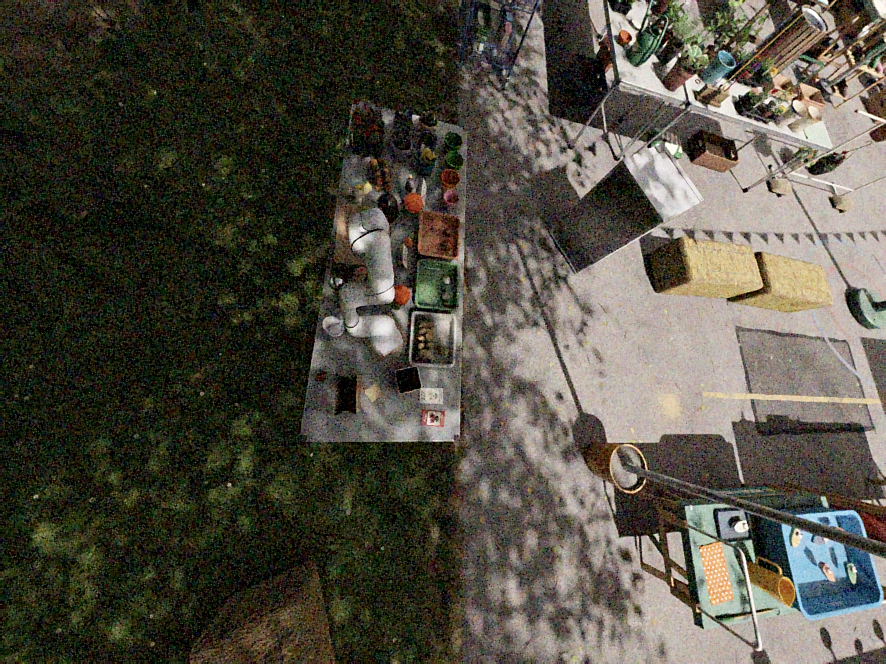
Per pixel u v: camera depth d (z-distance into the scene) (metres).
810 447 2.696
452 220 1.522
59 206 1.737
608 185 1.915
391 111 1.638
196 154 2.007
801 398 2.822
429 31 2.838
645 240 2.844
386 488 1.785
